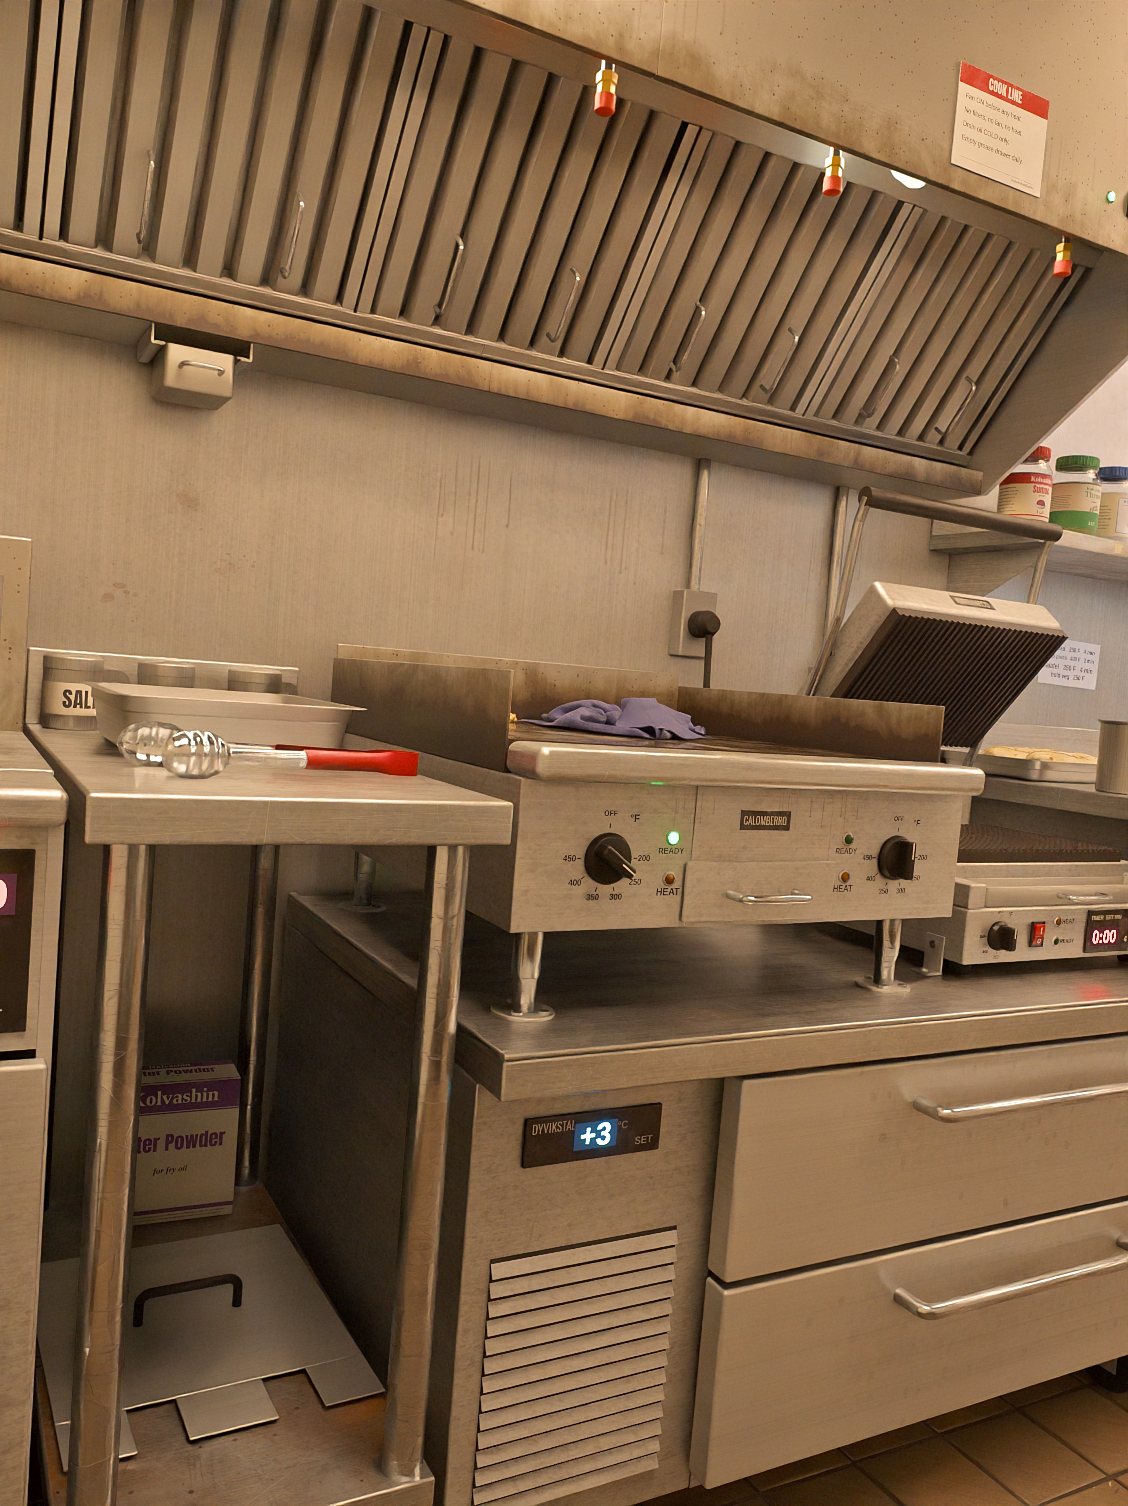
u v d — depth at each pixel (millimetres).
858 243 1793
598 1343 1207
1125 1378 1738
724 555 2082
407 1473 1093
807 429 2005
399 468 1781
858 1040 1275
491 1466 1164
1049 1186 1468
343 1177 1452
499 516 1867
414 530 1801
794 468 2054
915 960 1638
